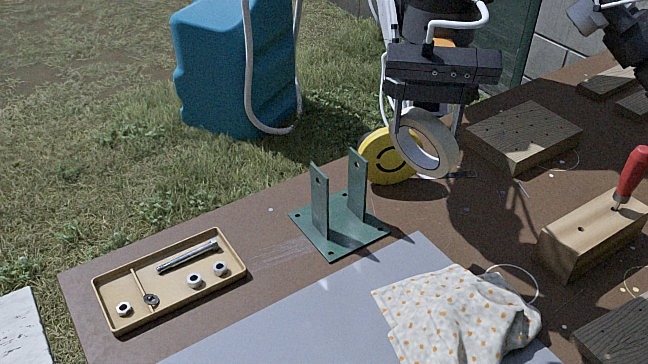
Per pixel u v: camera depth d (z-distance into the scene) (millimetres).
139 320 818
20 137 2478
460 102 703
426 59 595
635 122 1231
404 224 991
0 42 3201
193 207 2070
